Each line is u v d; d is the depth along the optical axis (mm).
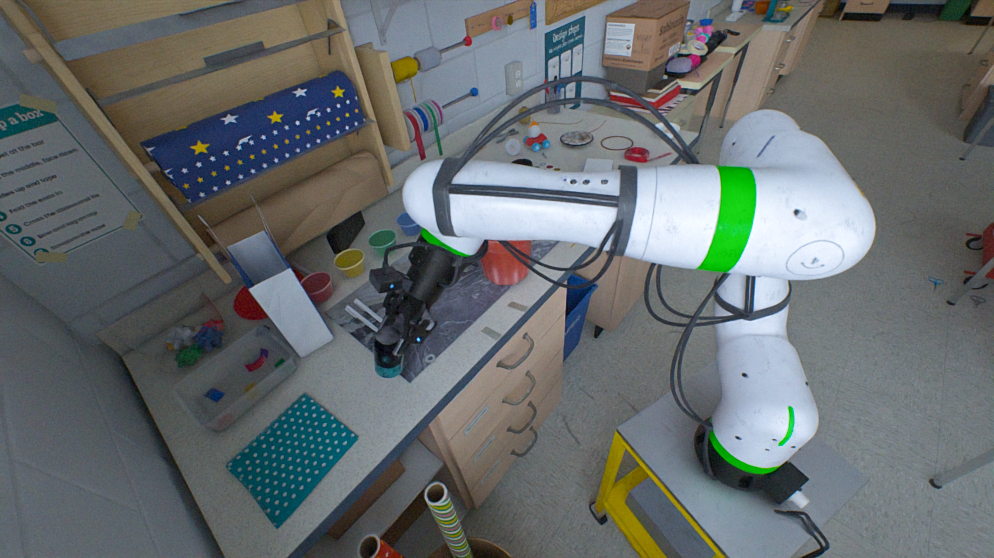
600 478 1433
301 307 823
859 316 1811
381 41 1173
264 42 941
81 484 493
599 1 1906
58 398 601
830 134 3030
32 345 659
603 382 1711
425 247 648
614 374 1734
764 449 664
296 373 862
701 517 741
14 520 365
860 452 1399
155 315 977
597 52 2113
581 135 1520
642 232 438
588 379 1730
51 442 503
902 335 1716
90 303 900
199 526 680
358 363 864
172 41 817
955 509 1248
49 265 822
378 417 764
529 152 1501
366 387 816
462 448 1013
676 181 425
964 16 4718
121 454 640
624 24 1957
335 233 1113
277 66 982
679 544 1003
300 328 847
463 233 517
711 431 771
